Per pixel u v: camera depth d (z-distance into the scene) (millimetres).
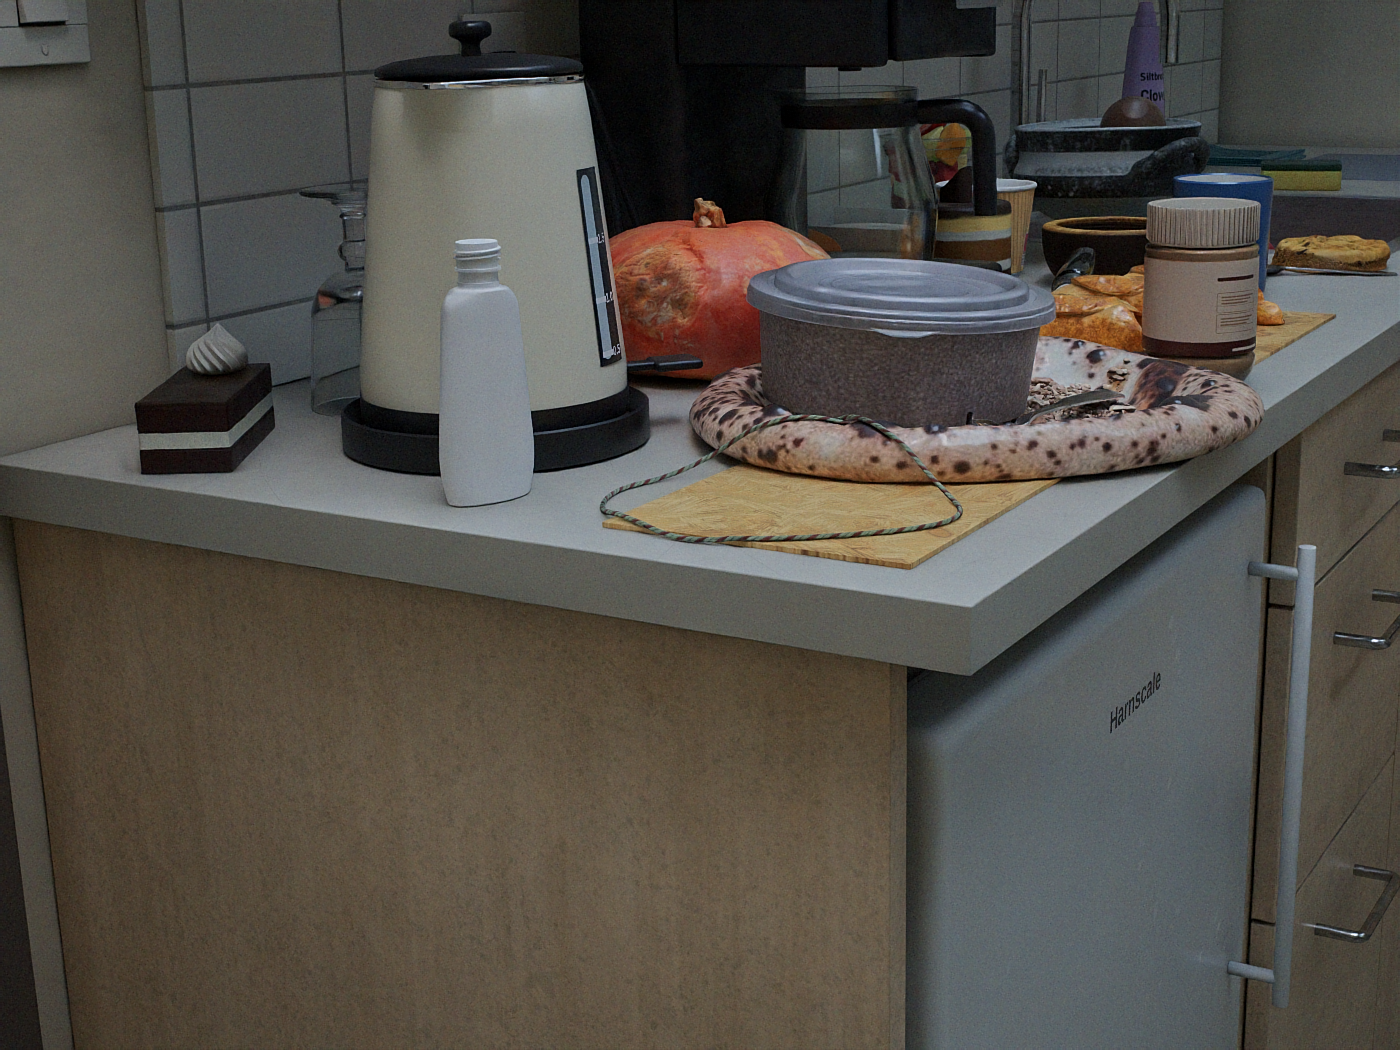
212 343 1187
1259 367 1348
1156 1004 1290
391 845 1088
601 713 990
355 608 1060
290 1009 1163
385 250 1110
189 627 1131
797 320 1112
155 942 1213
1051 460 1043
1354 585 1602
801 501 1019
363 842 1099
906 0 1394
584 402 1124
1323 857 1621
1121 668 1147
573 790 1011
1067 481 1057
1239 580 1342
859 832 926
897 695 907
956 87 2259
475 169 1078
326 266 1394
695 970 997
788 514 995
